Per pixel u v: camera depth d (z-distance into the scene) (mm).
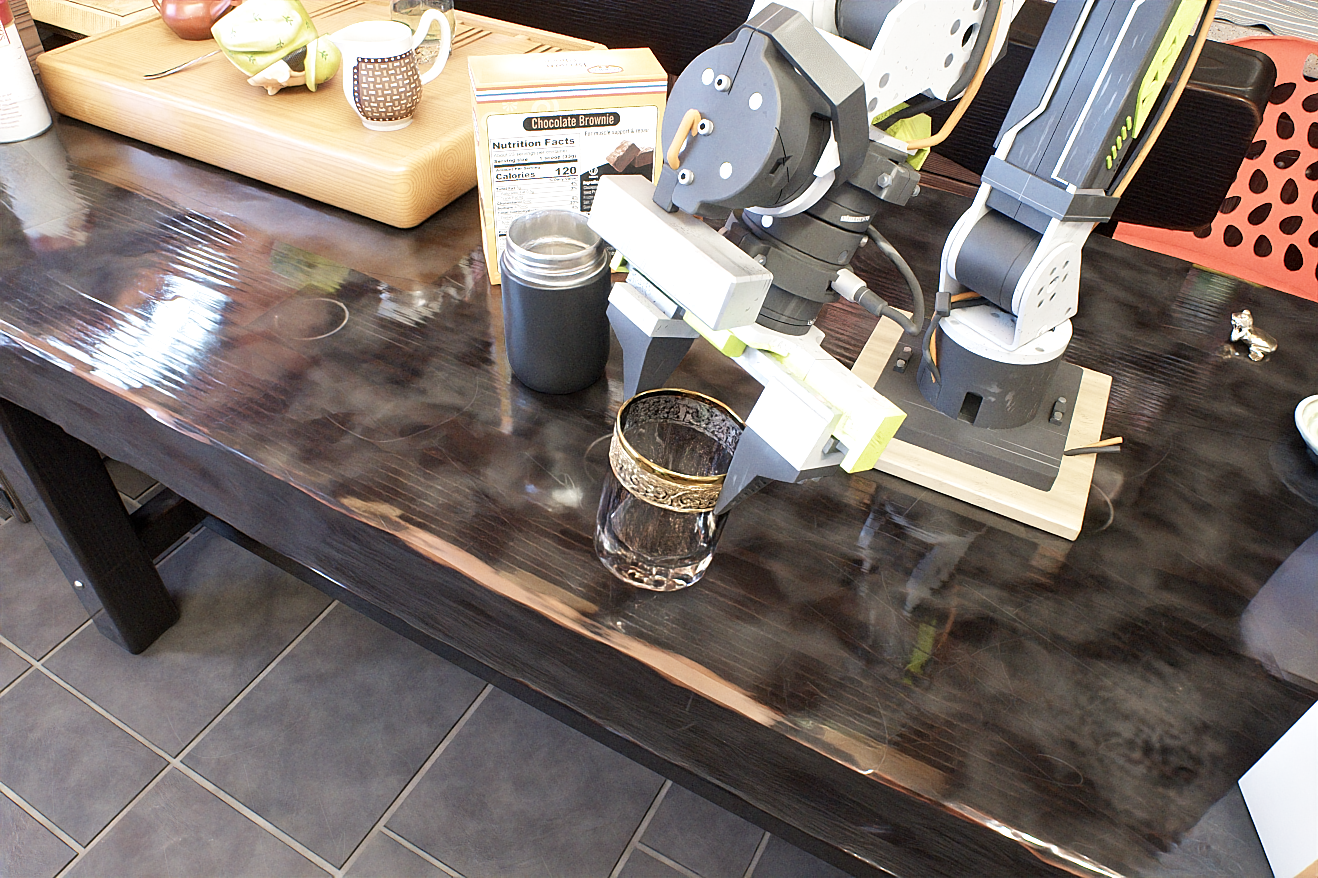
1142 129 957
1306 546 630
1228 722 522
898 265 448
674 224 379
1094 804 482
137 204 883
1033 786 488
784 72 352
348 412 678
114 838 1152
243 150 901
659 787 1252
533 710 1328
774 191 367
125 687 1313
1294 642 567
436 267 826
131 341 726
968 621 568
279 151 877
